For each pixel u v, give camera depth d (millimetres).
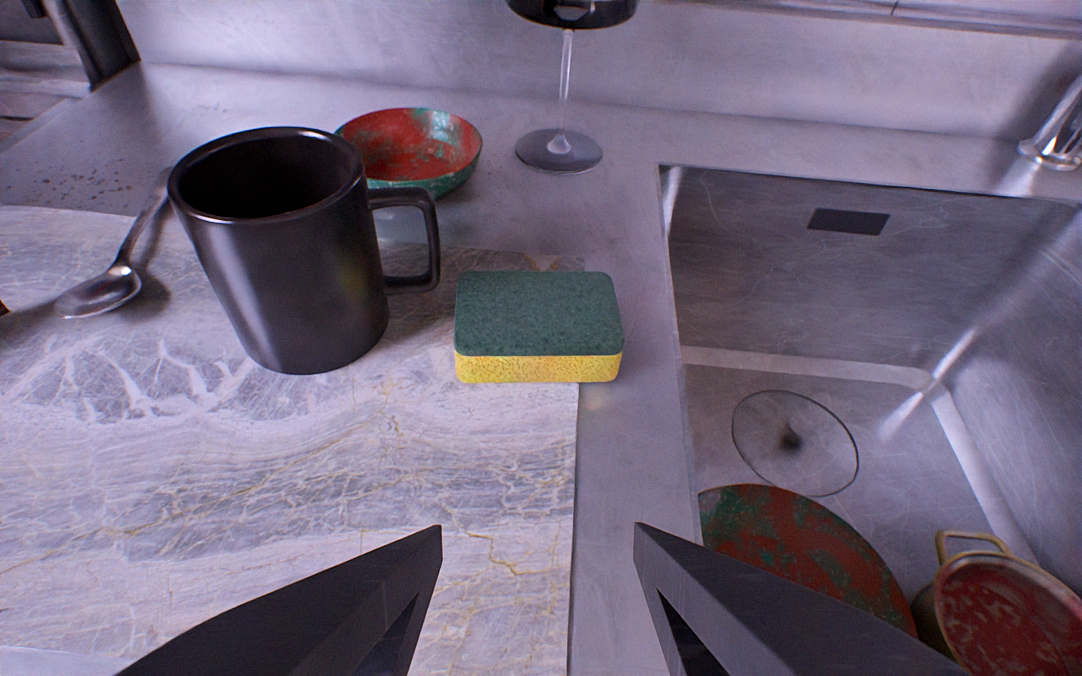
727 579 96
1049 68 545
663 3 532
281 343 305
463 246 421
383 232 427
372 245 310
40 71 576
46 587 242
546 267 407
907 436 631
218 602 242
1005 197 518
